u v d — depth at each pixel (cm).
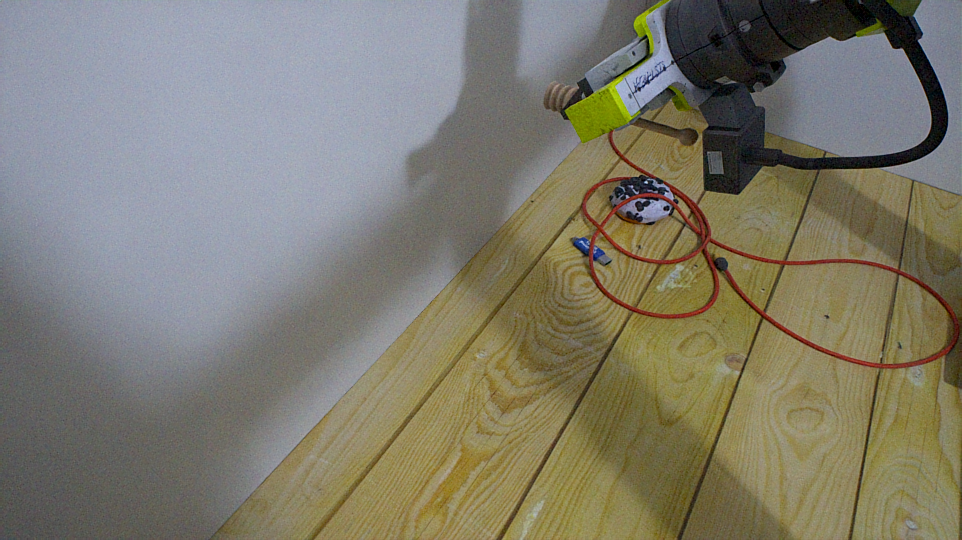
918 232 91.4
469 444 61.7
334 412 63.1
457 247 74.9
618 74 39.9
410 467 59.6
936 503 61.2
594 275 78.9
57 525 38.4
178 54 33.0
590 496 59.0
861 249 87.6
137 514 44.3
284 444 58.1
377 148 52.1
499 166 76.3
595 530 56.7
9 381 31.9
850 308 79.3
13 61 26.4
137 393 39.9
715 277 80.7
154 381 40.8
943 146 96.4
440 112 58.8
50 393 34.3
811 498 60.5
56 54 27.8
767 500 60.1
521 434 63.0
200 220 38.8
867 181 99.6
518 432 63.1
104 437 38.9
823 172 100.5
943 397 70.4
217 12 34.1
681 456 62.7
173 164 35.4
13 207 28.7
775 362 72.1
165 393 42.1
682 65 39.4
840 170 101.3
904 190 98.7
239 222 41.7
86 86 29.5
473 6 56.6
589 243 82.9
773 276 82.4
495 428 63.2
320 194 48.0
